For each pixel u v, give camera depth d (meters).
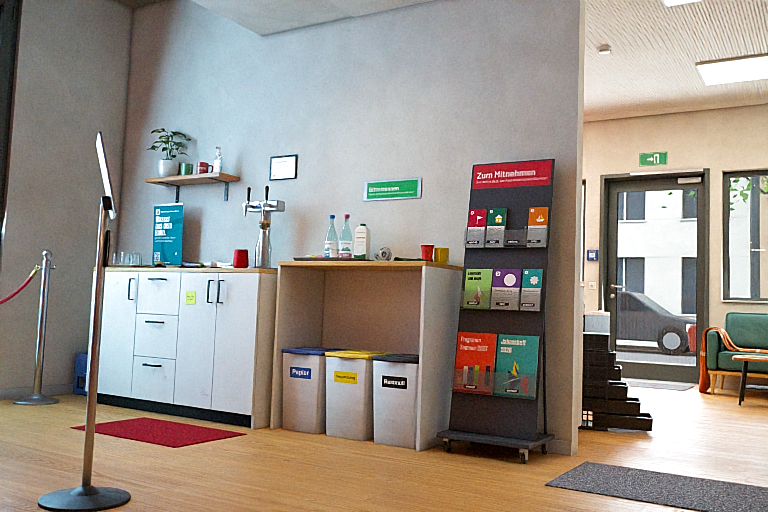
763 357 6.080
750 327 7.195
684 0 5.124
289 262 4.122
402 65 4.362
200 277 4.325
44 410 4.432
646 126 8.177
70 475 2.859
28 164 4.964
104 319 4.746
